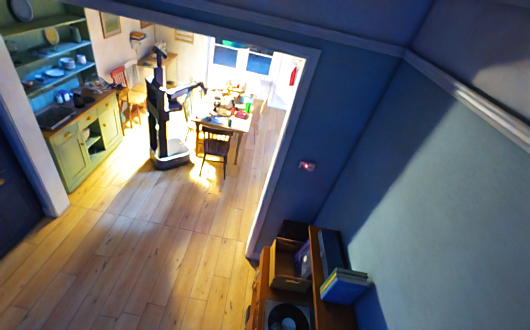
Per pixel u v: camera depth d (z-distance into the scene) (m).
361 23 1.443
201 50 5.780
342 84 1.668
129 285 2.563
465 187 0.911
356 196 1.745
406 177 1.253
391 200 1.335
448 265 0.911
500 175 0.797
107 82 3.932
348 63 1.584
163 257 2.858
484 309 0.758
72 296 2.395
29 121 2.333
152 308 2.441
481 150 0.881
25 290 2.363
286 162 2.119
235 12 1.471
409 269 1.096
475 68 0.982
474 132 0.924
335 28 1.474
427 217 1.059
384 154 1.502
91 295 2.430
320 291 1.496
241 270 2.912
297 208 2.445
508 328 0.687
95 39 3.815
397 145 1.389
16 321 2.176
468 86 0.996
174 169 4.004
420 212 1.106
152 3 1.504
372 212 1.496
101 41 3.959
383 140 1.548
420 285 1.017
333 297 1.425
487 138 0.868
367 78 1.626
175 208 3.420
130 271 2.671
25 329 2.145
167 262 2.822
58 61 3.185
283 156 2.059
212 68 6.238
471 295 0.806
